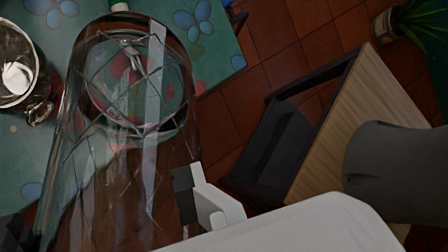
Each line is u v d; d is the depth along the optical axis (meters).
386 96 0.794
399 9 1.520
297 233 0.087
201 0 0.521
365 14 1.598
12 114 0.376
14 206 0.428
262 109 1.388
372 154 0.682
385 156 0.654
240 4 1.332
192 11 0.516
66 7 0.445
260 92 1.382
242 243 0.086
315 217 0.091
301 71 1.461
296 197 0.699
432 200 0.579
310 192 0.713
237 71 0.552
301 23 1.452
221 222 0.103
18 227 0.115
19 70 0.408
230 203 0.109
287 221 0.091
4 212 0.424
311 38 1.476
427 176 0.563
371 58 0.771
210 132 1.298
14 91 0.406
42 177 0.440
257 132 1.234
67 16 0.446
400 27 1.461
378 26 1.561
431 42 1.709
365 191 0.700
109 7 0.467
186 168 0.128
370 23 1.613
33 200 0.437
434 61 1.740
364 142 0.712
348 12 1.556
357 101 0.758
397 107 0.810
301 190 0.704
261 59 1.378
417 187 0.586
